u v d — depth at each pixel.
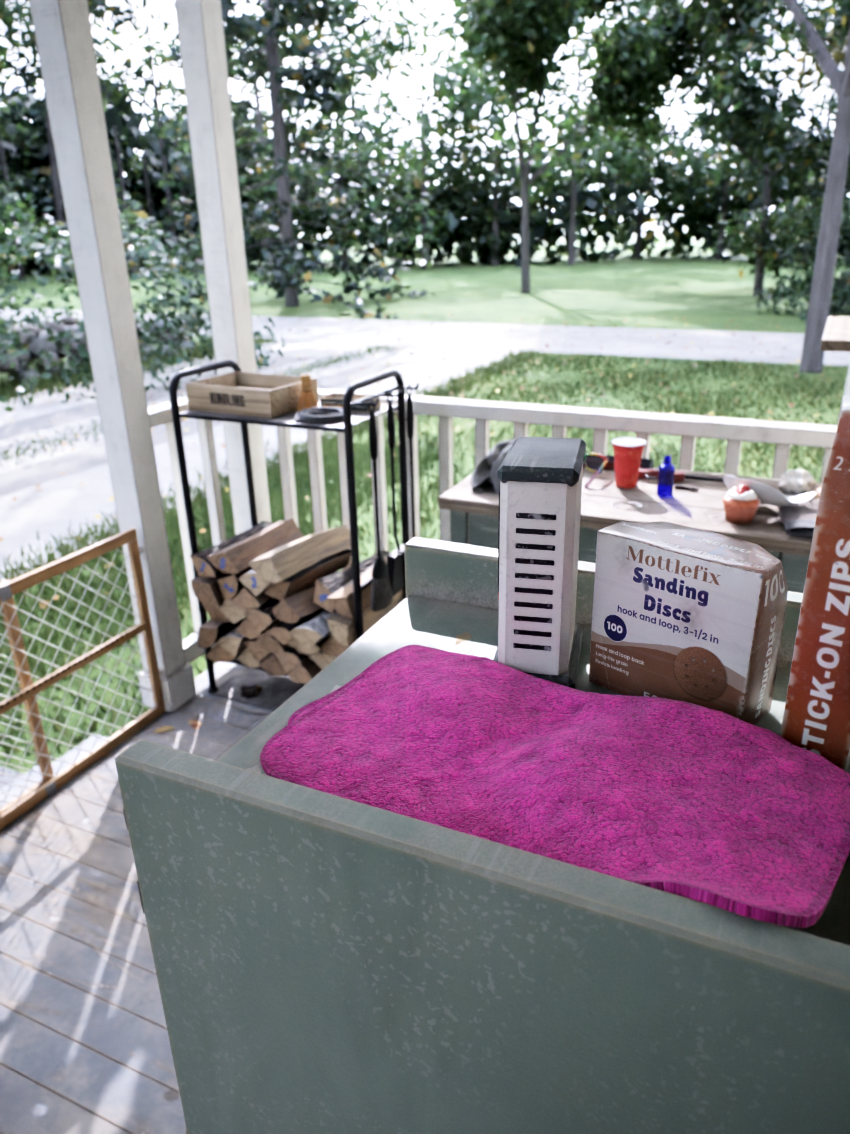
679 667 0.467
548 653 0.495
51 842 2.059
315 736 0.455
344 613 2.350
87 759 2.333
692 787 0.370
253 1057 0.426
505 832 0.371
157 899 0.412
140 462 2.340
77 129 2.002
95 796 2.221
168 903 0.409
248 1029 0.419
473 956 0.332
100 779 2.289
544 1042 0.333
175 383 2.334
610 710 0.435
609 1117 0.332
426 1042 0.364
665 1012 0.301
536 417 2.321
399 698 0.478
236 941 0.396
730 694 0.451
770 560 0.438
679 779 0.376
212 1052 0.441
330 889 0.354
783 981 0.275
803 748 0.418
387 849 0.331
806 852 0.332
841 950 0.277
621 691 0.502
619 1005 0.309
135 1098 1.450
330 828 0.341
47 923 1.819
